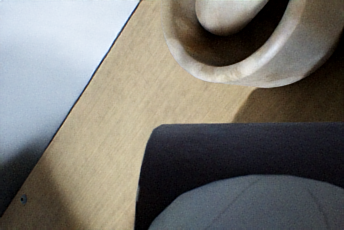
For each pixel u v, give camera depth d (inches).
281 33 7.89
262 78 8.77
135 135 13.60
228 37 10.44
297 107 10.34
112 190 14.06
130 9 14.58
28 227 16.72
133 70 13.85
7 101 14.82
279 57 8.20
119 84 14.21
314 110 10.08
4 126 15.50
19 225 17.09
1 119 15.23
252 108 11.08
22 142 16.42
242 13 8.73
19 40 13.47
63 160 15.74
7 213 17.67
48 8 13.19
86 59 15.14
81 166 15.10
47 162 16.32
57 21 13.62
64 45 14.33
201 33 10.22
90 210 14.64
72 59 14.86
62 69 14.96
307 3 7.82
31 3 12.84
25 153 16.89
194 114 12.21
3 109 14.97
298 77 9.30
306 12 7.88
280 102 10.61
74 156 15.38
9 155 16.57
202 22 9.87
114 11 14.34
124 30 14.24
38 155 17.30
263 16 10.06
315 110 10.06
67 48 14.47
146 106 13.39
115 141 14.14
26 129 16.07
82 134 15.19
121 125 14.02
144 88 13.50
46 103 15.66
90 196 14.70
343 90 9.71
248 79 8.64
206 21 9.67
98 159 14.59
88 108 15.09
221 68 8.66
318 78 10.08
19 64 14.04
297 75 9.18
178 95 12.63
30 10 12.97
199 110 12.11
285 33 7.87
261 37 10.05
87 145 14.99
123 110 14.01
